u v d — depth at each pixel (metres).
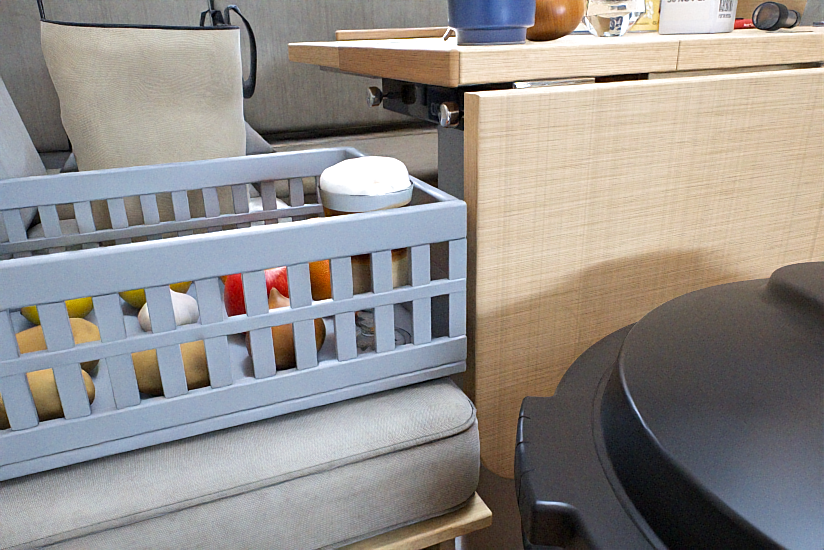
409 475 0.493
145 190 0.672
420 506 0.509
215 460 0.453
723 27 0.795
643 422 0.341
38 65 1.454
